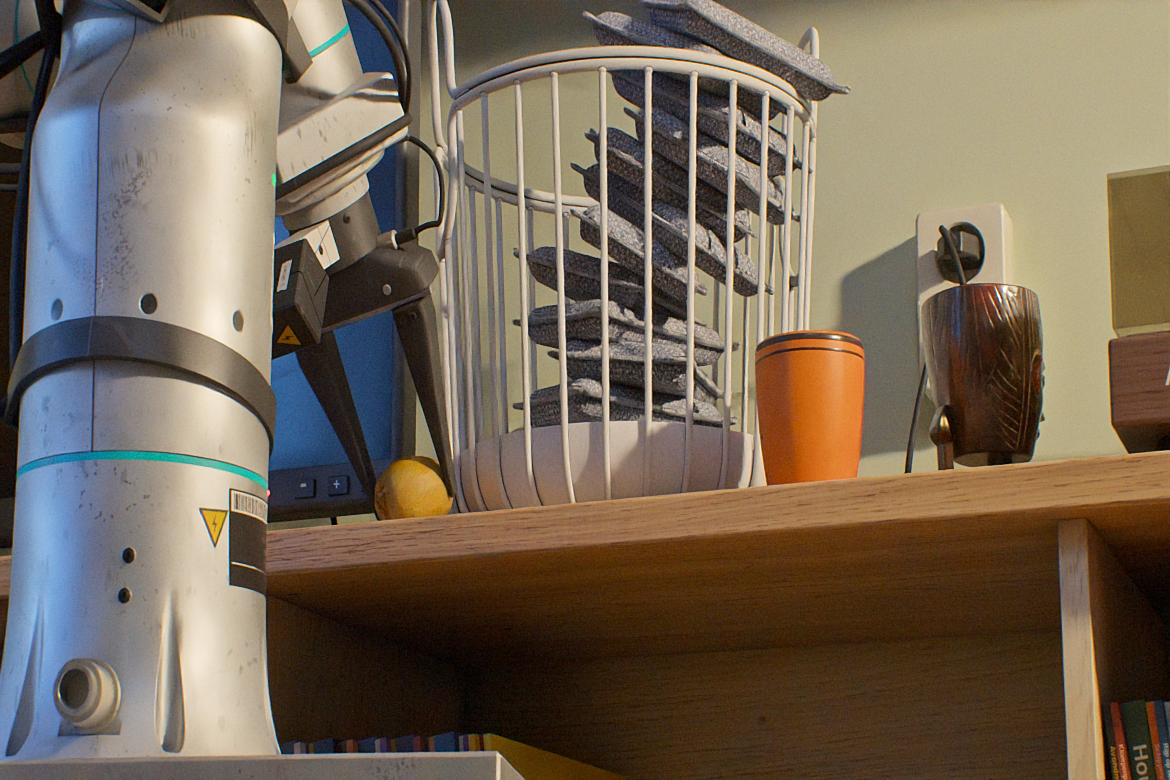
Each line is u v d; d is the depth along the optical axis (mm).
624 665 1886
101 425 1071
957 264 1725
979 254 1820
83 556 1061
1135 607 1564
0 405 1133
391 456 1765
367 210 1527
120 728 1037
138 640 1052
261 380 1117
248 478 1103
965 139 1882
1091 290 1821
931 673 1788
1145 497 1343
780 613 1690
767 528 1427
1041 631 1756
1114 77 1843
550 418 1665
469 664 1924
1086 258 1827
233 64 1140
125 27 1144
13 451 1898
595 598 1636
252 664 1091
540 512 1488
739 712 1842
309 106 1475
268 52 1163
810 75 1635
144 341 1074
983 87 1883
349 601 1648
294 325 1407
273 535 1560
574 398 1619
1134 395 1380
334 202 1507
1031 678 1759
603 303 1556
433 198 2062
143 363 1077
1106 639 1421
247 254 1118
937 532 1419
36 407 1092
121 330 1075
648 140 1571
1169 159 1816
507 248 2026
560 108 2029
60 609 1059
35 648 1064
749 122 1636
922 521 1392
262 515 1117
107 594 1056
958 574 1546
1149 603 1641
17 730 1056
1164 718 1364
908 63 1911
